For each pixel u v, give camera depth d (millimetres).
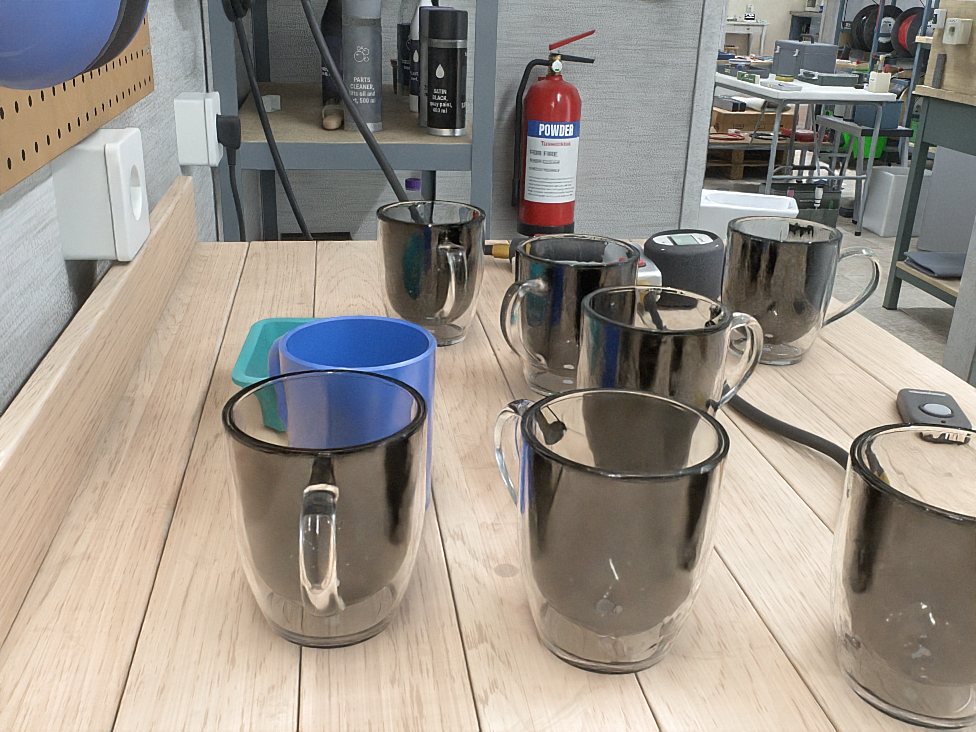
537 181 2428
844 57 6695
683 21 2489
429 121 1631
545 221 2460
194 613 434
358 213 2548
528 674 404
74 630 420
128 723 369
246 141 1516
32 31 338
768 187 4816
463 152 1574
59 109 592
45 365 514
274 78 2389
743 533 514
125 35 410
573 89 2376
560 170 2415
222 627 425
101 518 506
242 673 398
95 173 660
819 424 646
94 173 660
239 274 923
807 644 428
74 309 704
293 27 2351
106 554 475
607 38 2475
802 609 452
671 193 2659
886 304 3852
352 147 1544
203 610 436
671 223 2692
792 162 6345
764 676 407
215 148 1203
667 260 847
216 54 1459
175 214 883
